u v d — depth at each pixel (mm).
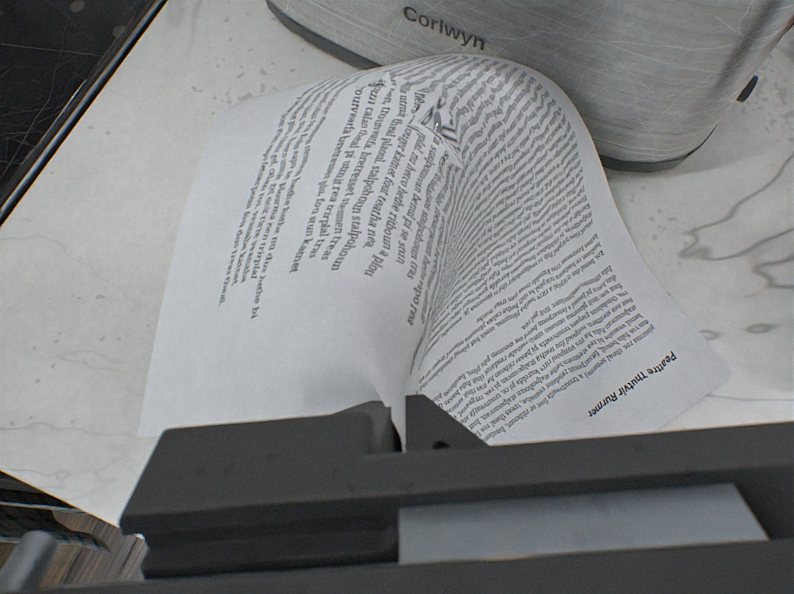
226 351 154
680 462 73
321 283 140
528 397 273
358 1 293
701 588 59
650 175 318
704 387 275
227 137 207
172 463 83
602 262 289
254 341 147
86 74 335
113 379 279
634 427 267
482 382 266
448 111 177
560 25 248
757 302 292
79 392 277
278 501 75
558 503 73
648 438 77
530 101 239
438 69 214
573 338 281
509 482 73
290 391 137
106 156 323
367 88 178
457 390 259
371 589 63
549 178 251
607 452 75
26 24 348
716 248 302
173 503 77
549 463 75
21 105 327
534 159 236
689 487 72
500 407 269
